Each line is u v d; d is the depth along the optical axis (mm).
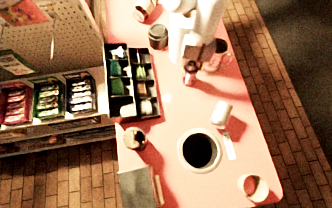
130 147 542
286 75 1706
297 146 1494
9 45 815
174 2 422
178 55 706
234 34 1871
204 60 569
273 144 1504
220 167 639
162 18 860
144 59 785
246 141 666
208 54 547
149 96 728
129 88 685
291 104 1612
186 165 642
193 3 446
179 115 704
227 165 640
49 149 1534
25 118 915
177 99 725
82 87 980
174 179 629
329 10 1937
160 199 558
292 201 1365
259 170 632
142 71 723
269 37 1849
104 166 1479
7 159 1516
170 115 705
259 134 673
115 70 653
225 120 604
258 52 1794
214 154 696
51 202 1402
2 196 1424
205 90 735
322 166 1440
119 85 636
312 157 1464
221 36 819
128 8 885
